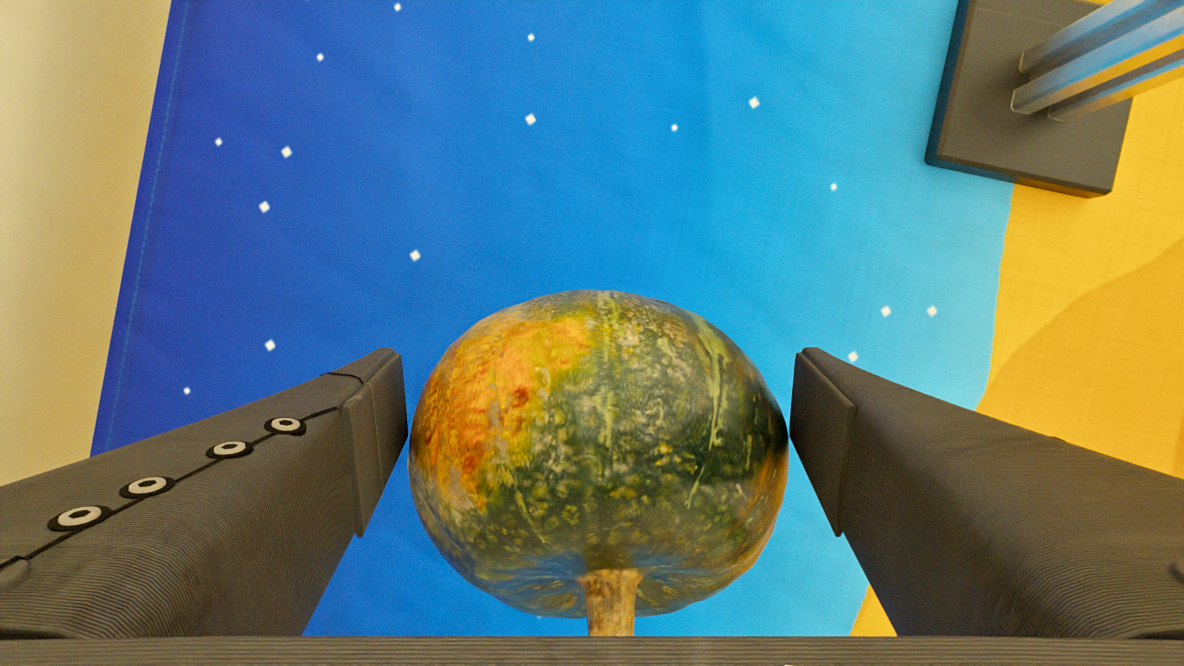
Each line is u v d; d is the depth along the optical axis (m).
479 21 0.257
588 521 0.117
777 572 0.266
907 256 0.262
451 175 0.259
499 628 0.266
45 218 0.288
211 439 0.095
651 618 0.266
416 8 0.256
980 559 0.075
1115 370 0.265
